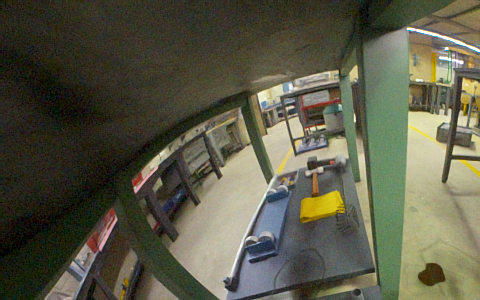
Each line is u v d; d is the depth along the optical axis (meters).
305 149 1.680
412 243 0.867
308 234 0.639
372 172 0.255
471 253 0.835
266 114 3.809
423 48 1.664
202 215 1.239
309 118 3.231
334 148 1.677
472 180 1.227
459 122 2.772
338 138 1.906
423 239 0.881
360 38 0.063
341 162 0.862
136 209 0.103
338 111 1.707
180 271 0.316
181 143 1.052
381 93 0.152
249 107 0.517
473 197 1.092
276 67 0.186
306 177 0.900
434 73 2.509
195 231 1.107
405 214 0.982
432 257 0.823
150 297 0.784
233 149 2.691
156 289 0.818
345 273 0.545
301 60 0.206
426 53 1.843
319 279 0.539
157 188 0.967
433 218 0.964
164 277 0.265
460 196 1.091
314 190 0.762
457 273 0.777
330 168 0.940
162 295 0.782
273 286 0.530
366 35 0.057
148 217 0.960
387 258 0.439
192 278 0.364
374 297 0.502
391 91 0.151
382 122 0.190
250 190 1.316
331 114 1.728
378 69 0.119
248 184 1.406
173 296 0.770
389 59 0.105
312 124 1.996
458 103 0.680
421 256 0.826
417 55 1.938
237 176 1.627
